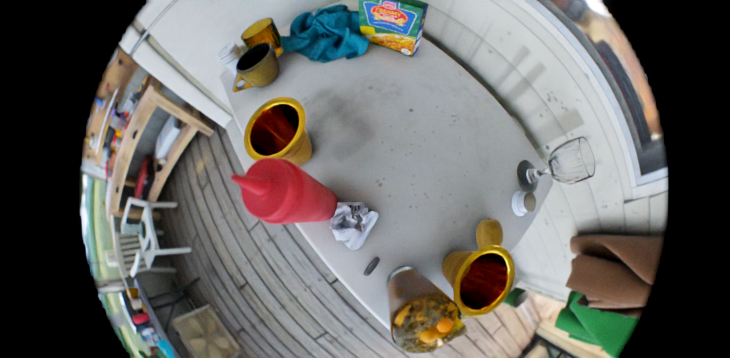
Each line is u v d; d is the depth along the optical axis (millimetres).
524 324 981
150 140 845
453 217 285
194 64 271
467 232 282
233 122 324
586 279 189
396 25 264
